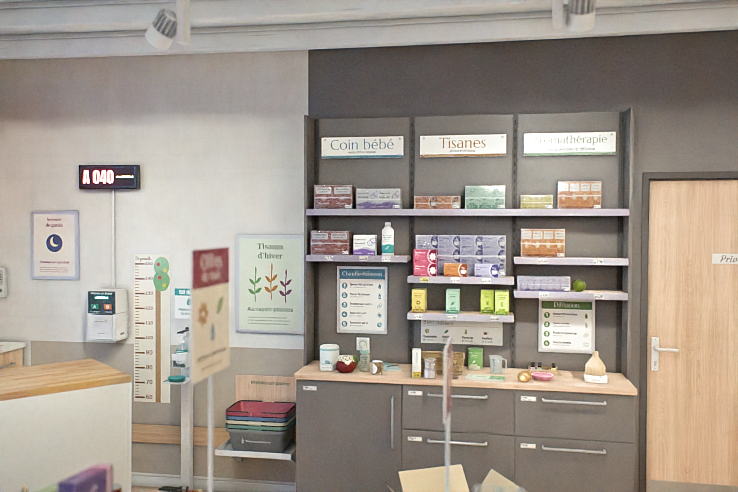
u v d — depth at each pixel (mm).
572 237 4312
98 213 4895
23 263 5005
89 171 4814
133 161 4838
